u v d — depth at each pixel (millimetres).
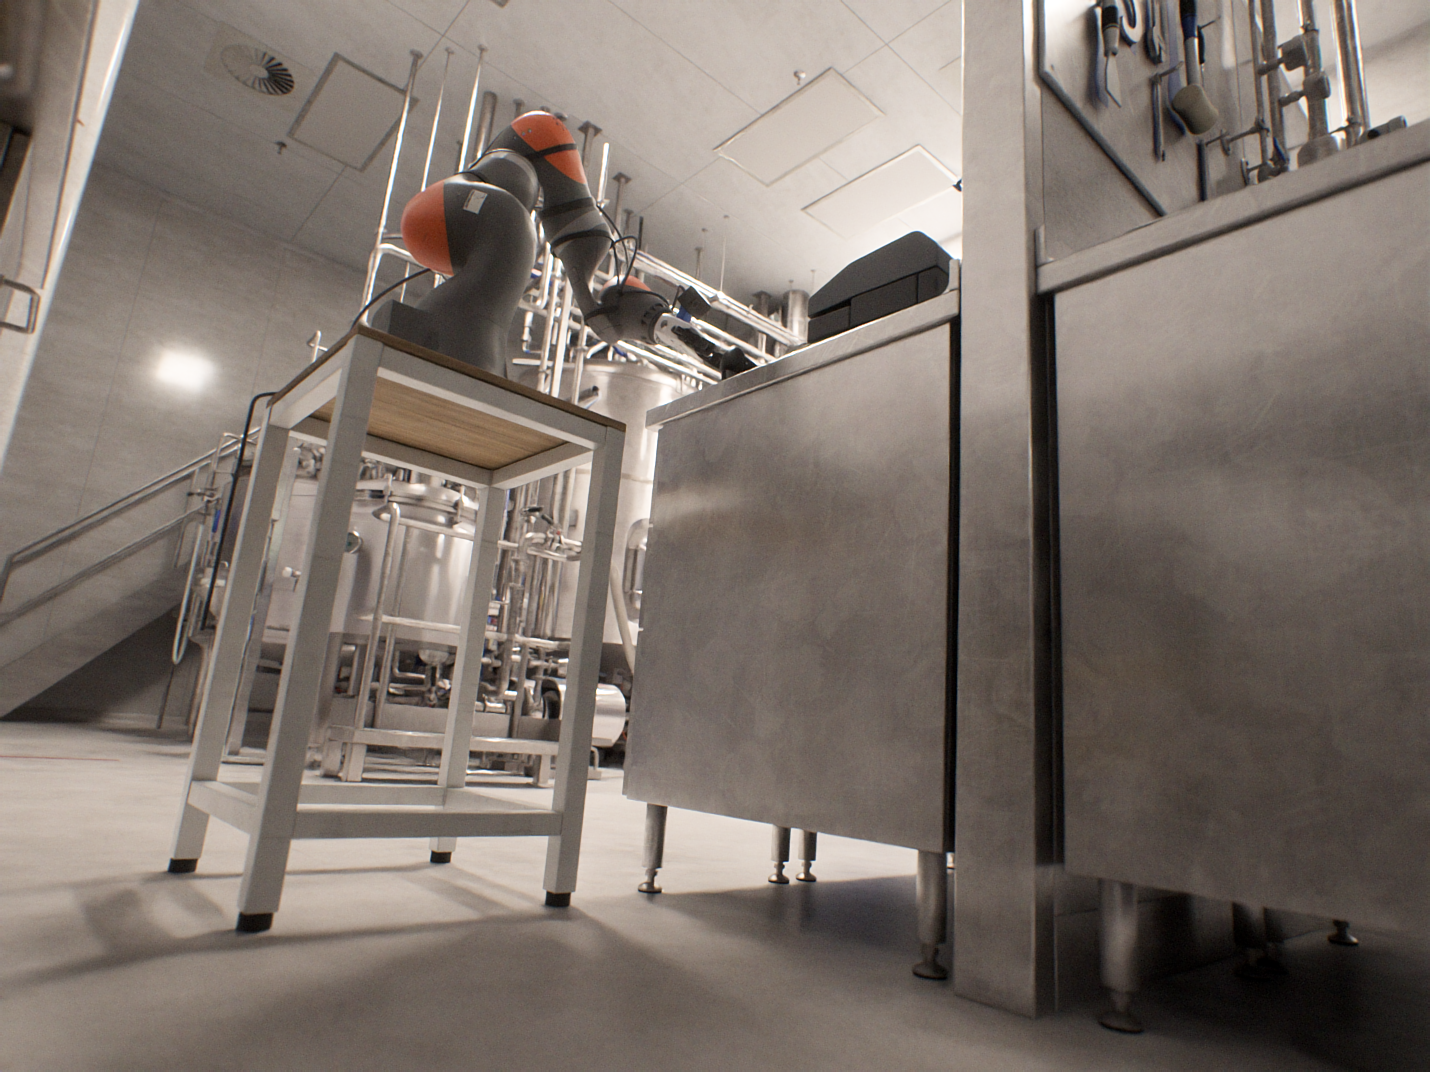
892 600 1138
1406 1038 916
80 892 1098
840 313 1374
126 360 7125
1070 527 991
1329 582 785
